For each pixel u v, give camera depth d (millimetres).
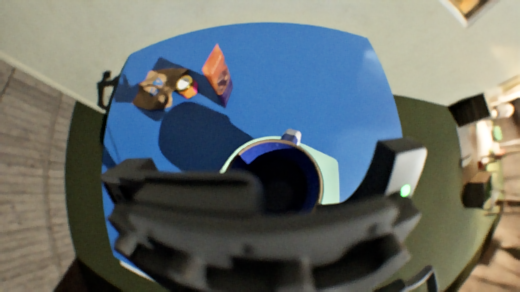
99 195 1103
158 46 552
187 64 514
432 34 376
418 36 452
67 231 829
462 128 1194
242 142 451
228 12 536
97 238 957
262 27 550
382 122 462
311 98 477
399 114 1228
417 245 930
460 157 1087
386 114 468
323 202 277
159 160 441
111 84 787
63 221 822
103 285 732
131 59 549
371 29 559
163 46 548
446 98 1064
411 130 1191
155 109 478
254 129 458
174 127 463
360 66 511
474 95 703
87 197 1081
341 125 459
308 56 514
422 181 1067
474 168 1004
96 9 216
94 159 1199
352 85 490
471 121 874
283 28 548
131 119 474
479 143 1111
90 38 327
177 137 456
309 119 463
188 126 463
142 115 475
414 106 1254
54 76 332
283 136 165
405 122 1210
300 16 574
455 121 1222
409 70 812
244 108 472
